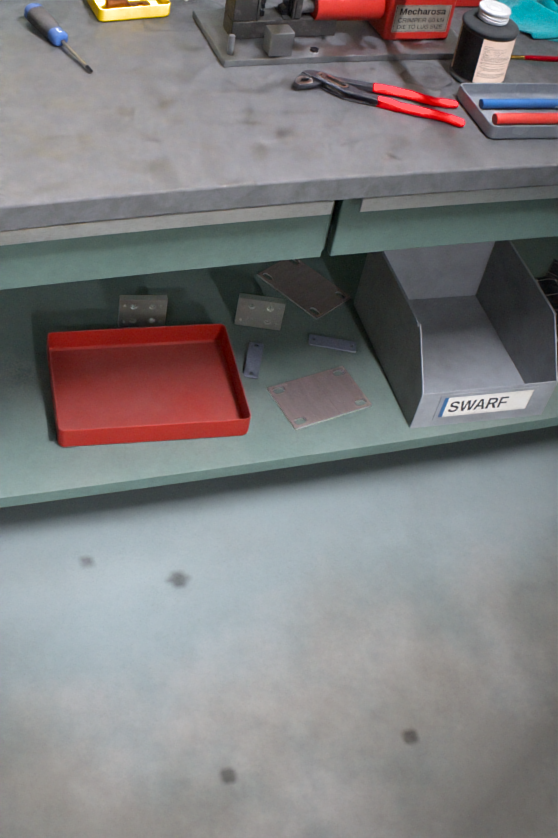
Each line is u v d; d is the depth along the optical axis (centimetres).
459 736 175.5
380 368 211.6
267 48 154.1
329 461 218.1
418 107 145.6
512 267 208.9
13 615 193.4
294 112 145.9
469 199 144.0
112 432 194.9
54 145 139.2
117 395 205.6
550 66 159.0
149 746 175.7
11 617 193.1
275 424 201.3
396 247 152.5
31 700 181.7
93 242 142.3
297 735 176.7
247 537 205.2
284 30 152.1
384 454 219.4
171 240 144.4
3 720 179.0
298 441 198.4
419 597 195.4
